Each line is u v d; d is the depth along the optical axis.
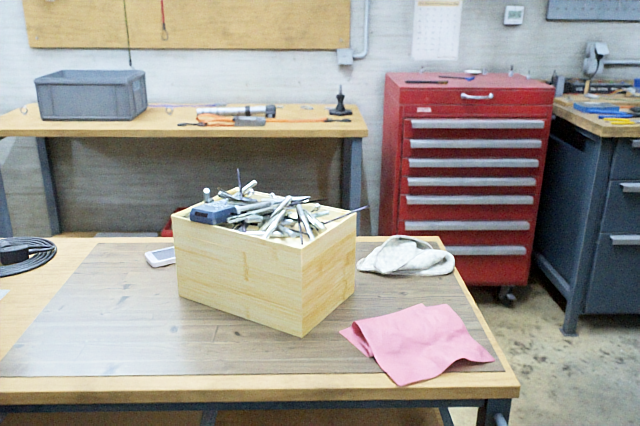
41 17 2.535
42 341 0.877
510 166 2.319
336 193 2.875
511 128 2.300
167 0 2.525
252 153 2.791
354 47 2.631
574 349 2.347
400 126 2.302
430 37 2.626
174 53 2.618
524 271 2.526
